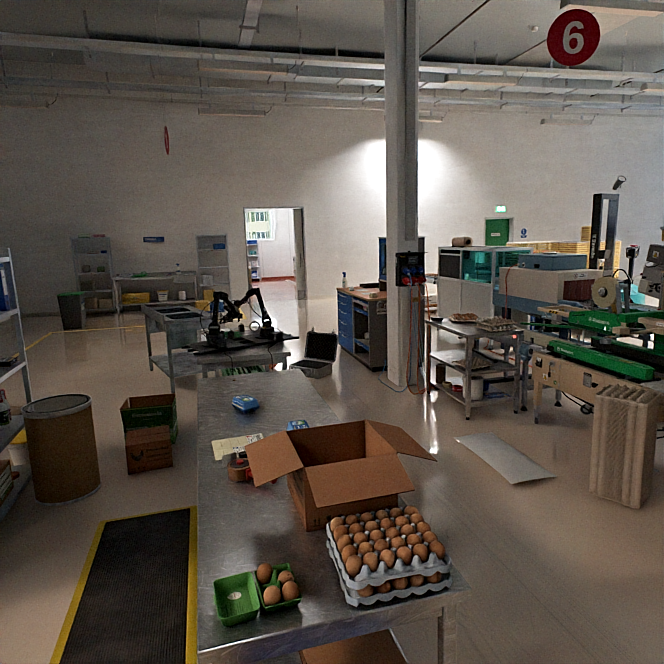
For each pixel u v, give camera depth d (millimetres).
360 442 1990
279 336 4294
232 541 1599
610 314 3839
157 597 2495
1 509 3125
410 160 5298
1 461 3336
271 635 1226
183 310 6813
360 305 6930
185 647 2188
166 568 2708
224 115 11809
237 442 2360
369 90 13244
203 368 3836
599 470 3258
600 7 6702
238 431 2496
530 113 13772
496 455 3730
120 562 2774
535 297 6318
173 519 3173
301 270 13823
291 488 1842
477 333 4578
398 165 5319
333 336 6496
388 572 1318
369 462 1630
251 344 4186
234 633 1233
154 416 4279
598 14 9546
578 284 6000
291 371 3565
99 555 2842
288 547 1559
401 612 1314
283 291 16020
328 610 1296
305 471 1593
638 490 3116
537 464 3611
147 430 4073
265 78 10970
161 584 2586
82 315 10357
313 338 6666
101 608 2437
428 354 5354
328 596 1345
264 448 1793
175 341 5737
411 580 1341
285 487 1928
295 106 12128
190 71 10391
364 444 1997
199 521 1718
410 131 5244
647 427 3059
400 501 1803
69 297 10113
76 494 3457
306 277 13661
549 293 6060
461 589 1357
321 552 1530
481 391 4802
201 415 2738
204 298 12698
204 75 10665
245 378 3425
